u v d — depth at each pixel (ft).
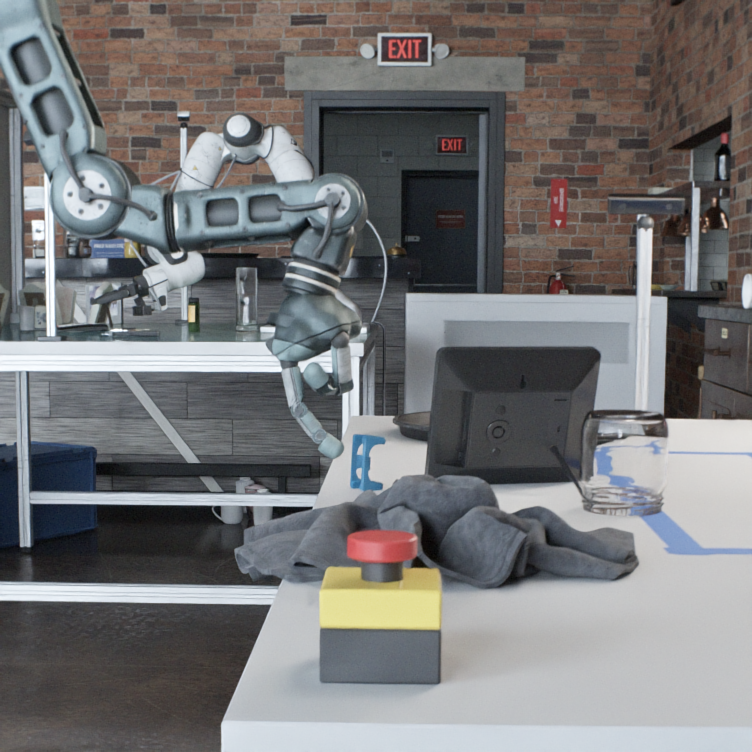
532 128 29.702
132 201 5.161
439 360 5.197
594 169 29.771
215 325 16.225
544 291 30.186
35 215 30.397
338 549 3.700
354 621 2.712
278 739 2.492
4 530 17.862
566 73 29.506
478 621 3.244
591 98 29.559
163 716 10.965
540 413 5.310
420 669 2.721
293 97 29.814
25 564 16.813
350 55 29.639
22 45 5.162
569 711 2.560
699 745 2.468
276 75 29.762
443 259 49.284
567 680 2.762
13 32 5.125
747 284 11.467
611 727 2.472
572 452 5.430
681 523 4.589
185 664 12.470
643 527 4.510
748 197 20.523
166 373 20.798
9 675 12.056
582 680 2.762
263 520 19.454
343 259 5.183
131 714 11.006
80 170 5.163
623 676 2.790
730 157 21.955
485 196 30.661
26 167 30.255
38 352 11.790
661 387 18.149
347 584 2.754
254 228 5.192
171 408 20.869
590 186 29.826
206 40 29.714
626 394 18.174
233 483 20.991
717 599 3.477
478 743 2.481
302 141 29.941
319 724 2.488
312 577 3.660
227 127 14.153
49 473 18.419
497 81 29.569
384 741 2.486
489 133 29.718
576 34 29.380
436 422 5.286
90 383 20.865
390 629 2.716
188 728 10.675
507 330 20.102
